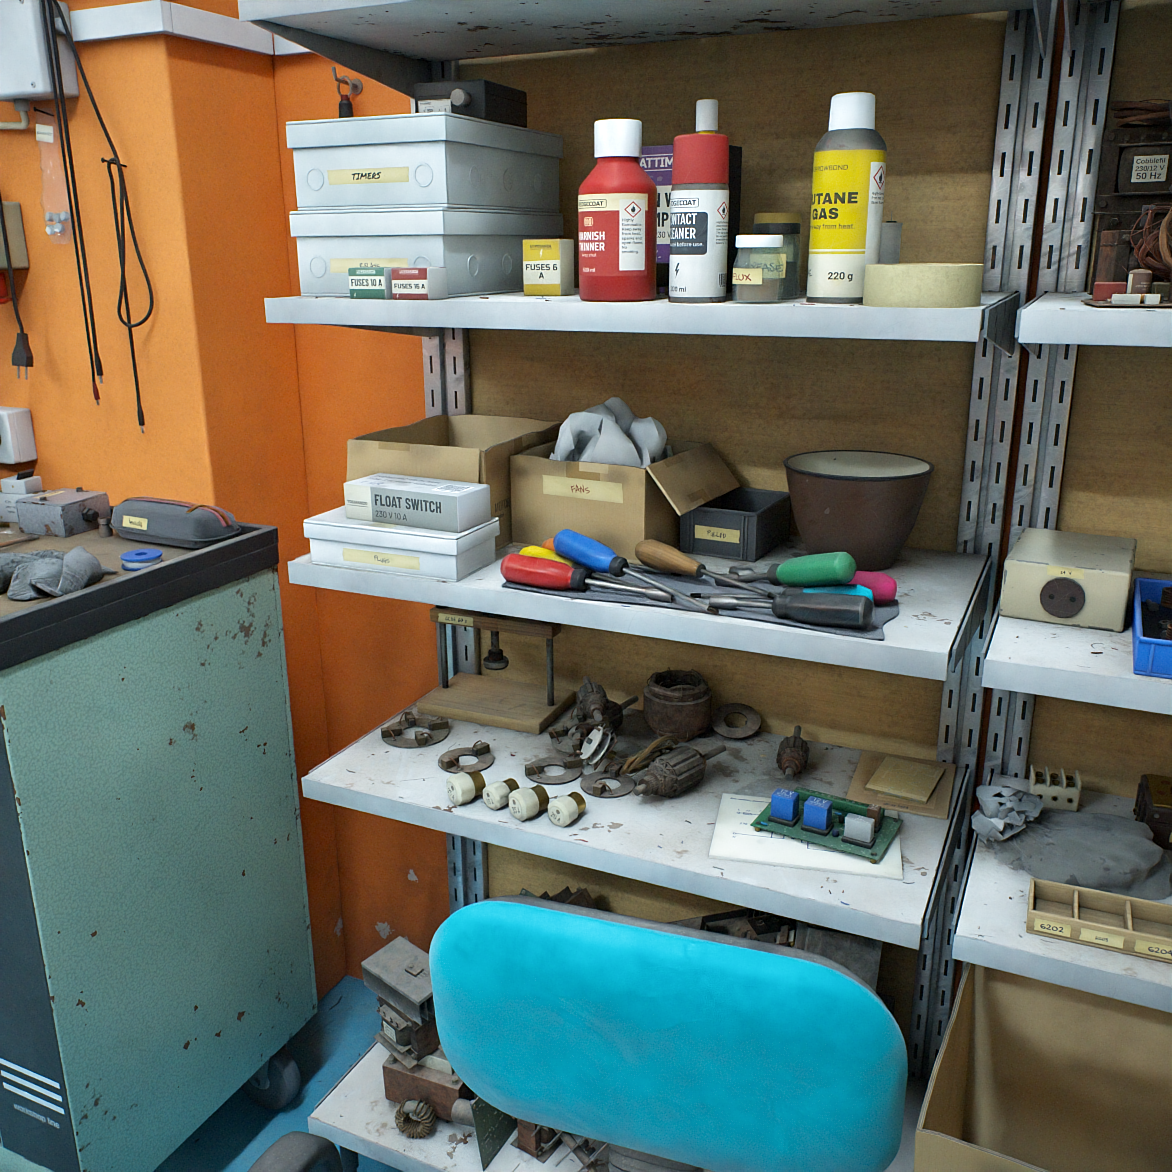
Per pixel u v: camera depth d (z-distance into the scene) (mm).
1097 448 1281
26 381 1747
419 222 1198
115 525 1552
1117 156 1106
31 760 1226
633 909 1748
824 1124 739
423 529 1270
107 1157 1401
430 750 1498
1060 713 1380
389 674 1873
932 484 1373
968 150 1256
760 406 1441
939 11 1189
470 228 1238
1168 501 1264
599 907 1776
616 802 1354
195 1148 1716
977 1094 1410
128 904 1383
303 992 1742
